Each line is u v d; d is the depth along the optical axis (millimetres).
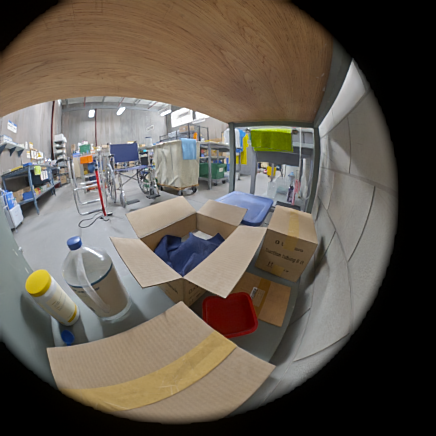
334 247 166
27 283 132
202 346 98
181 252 409
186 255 393
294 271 290
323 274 170
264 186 2369
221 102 462
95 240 931
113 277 265
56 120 4761
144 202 1821
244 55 144
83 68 148
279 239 345
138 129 10521
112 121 8839
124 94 351
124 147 1864
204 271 250
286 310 198
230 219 477
